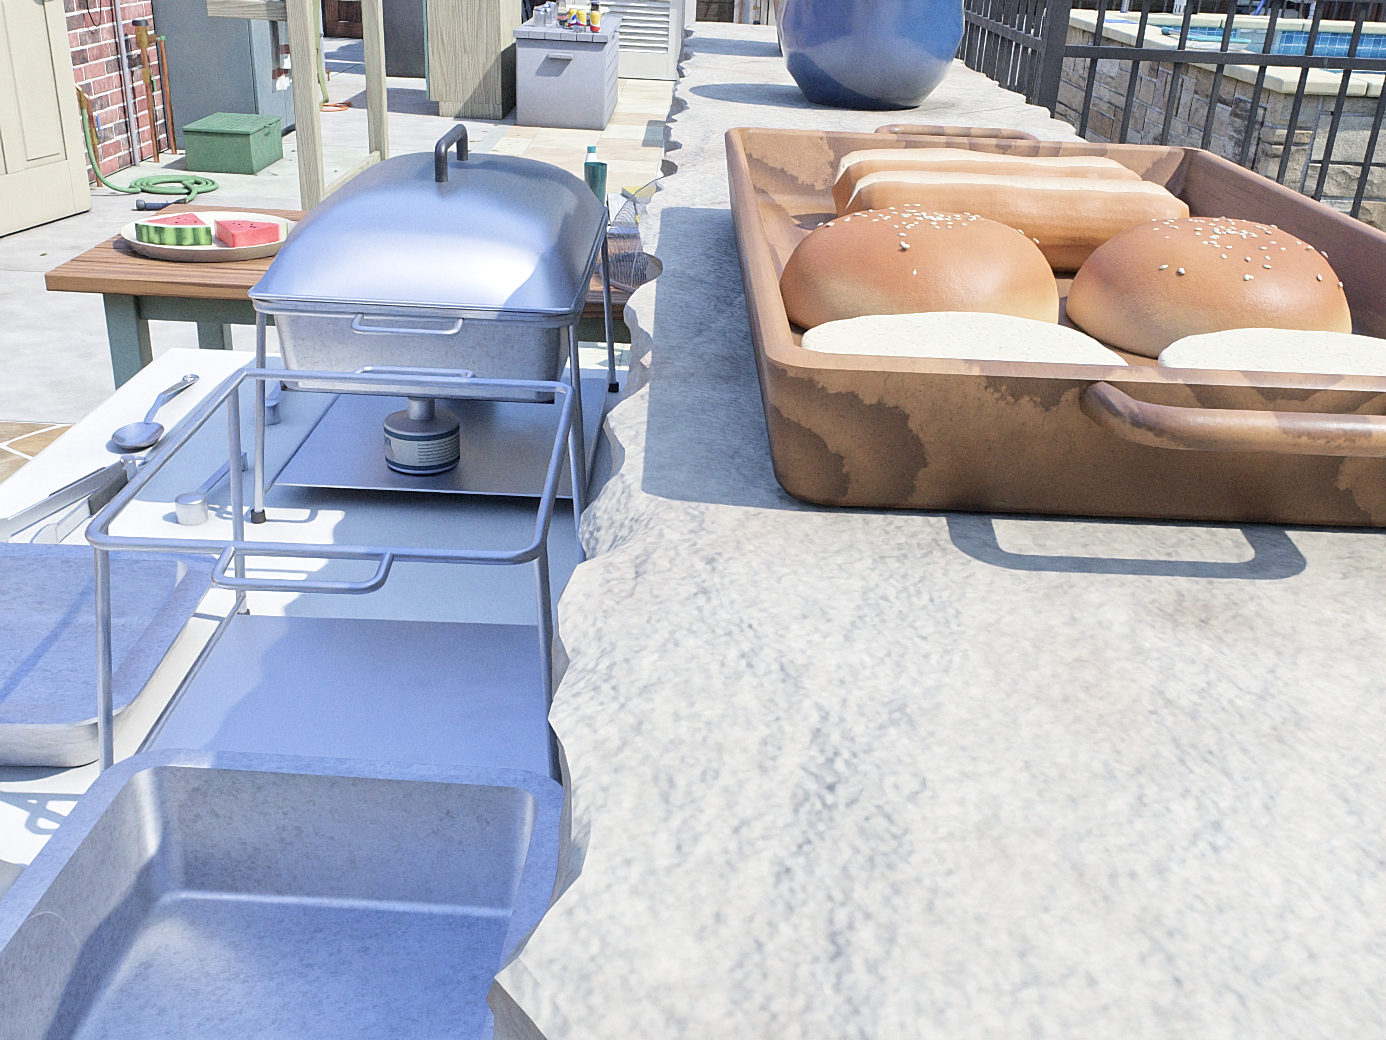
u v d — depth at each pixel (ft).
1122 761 0.870
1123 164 2.329
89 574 4.095
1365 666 1.000
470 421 5.594
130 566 4.091
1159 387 1.142
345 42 43.594
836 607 1.044
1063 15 11.724
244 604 4.136
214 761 2.953
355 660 3.813
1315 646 1.024
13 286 16.194
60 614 4.131
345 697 3.637
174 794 2.957
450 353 4.595
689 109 3.579
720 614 1.024
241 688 3.653
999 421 1.158
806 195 2.332
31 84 18.440
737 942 0.700
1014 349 1.402
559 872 0.830
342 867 3.008
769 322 1.225
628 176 24.712
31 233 18.602
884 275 1.571
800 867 0.757
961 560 1.132
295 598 4.337
